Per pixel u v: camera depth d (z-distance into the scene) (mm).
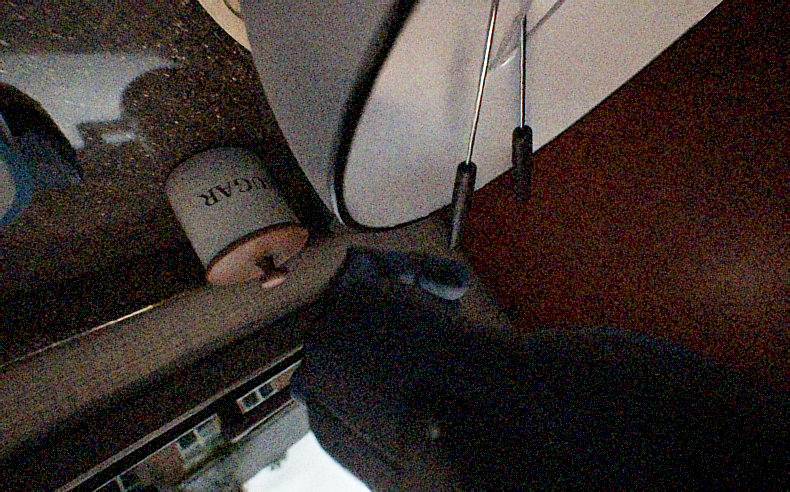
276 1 72
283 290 422
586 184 398
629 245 388
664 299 381
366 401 66
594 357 50
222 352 355
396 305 68
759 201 297
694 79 299
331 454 81
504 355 56
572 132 389
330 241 484
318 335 74
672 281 369
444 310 68
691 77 300
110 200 259
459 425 53
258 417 351
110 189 250
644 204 362
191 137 250
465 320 66
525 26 143
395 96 219
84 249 291
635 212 371
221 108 243
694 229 338
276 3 72
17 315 290
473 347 59
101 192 247
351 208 156
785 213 288
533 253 485
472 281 571
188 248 376
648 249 375
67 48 160
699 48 290
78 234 271
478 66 242
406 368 61
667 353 52
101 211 264
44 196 223
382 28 55
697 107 304
